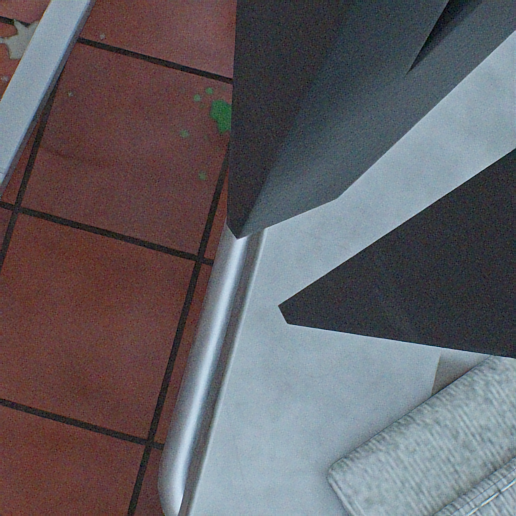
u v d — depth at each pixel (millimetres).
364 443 207
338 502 210
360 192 220
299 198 104
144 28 1173
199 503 208
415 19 85
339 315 95
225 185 1152
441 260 81
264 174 95
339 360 214
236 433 210
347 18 79
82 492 1087
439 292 83
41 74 1014
